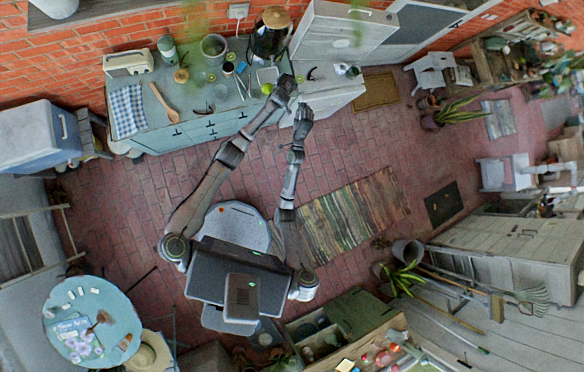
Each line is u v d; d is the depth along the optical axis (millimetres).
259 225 1807
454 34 2450
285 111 1881
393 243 2746
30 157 676
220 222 1648
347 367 1469
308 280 921
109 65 796
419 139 3089
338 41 1371
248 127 977
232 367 1572
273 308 797
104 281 855
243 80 1304
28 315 625
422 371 1609
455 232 2957
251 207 1791
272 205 2114
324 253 2310
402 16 1787
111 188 1369
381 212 2696
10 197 731
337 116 2542
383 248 2630
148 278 1444
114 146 1202
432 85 2962
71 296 724
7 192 716
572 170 2635
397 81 3005
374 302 2028
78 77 826
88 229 1218
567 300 1628
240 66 1266
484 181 3492
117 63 819
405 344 1697
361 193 2594
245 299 589
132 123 948
